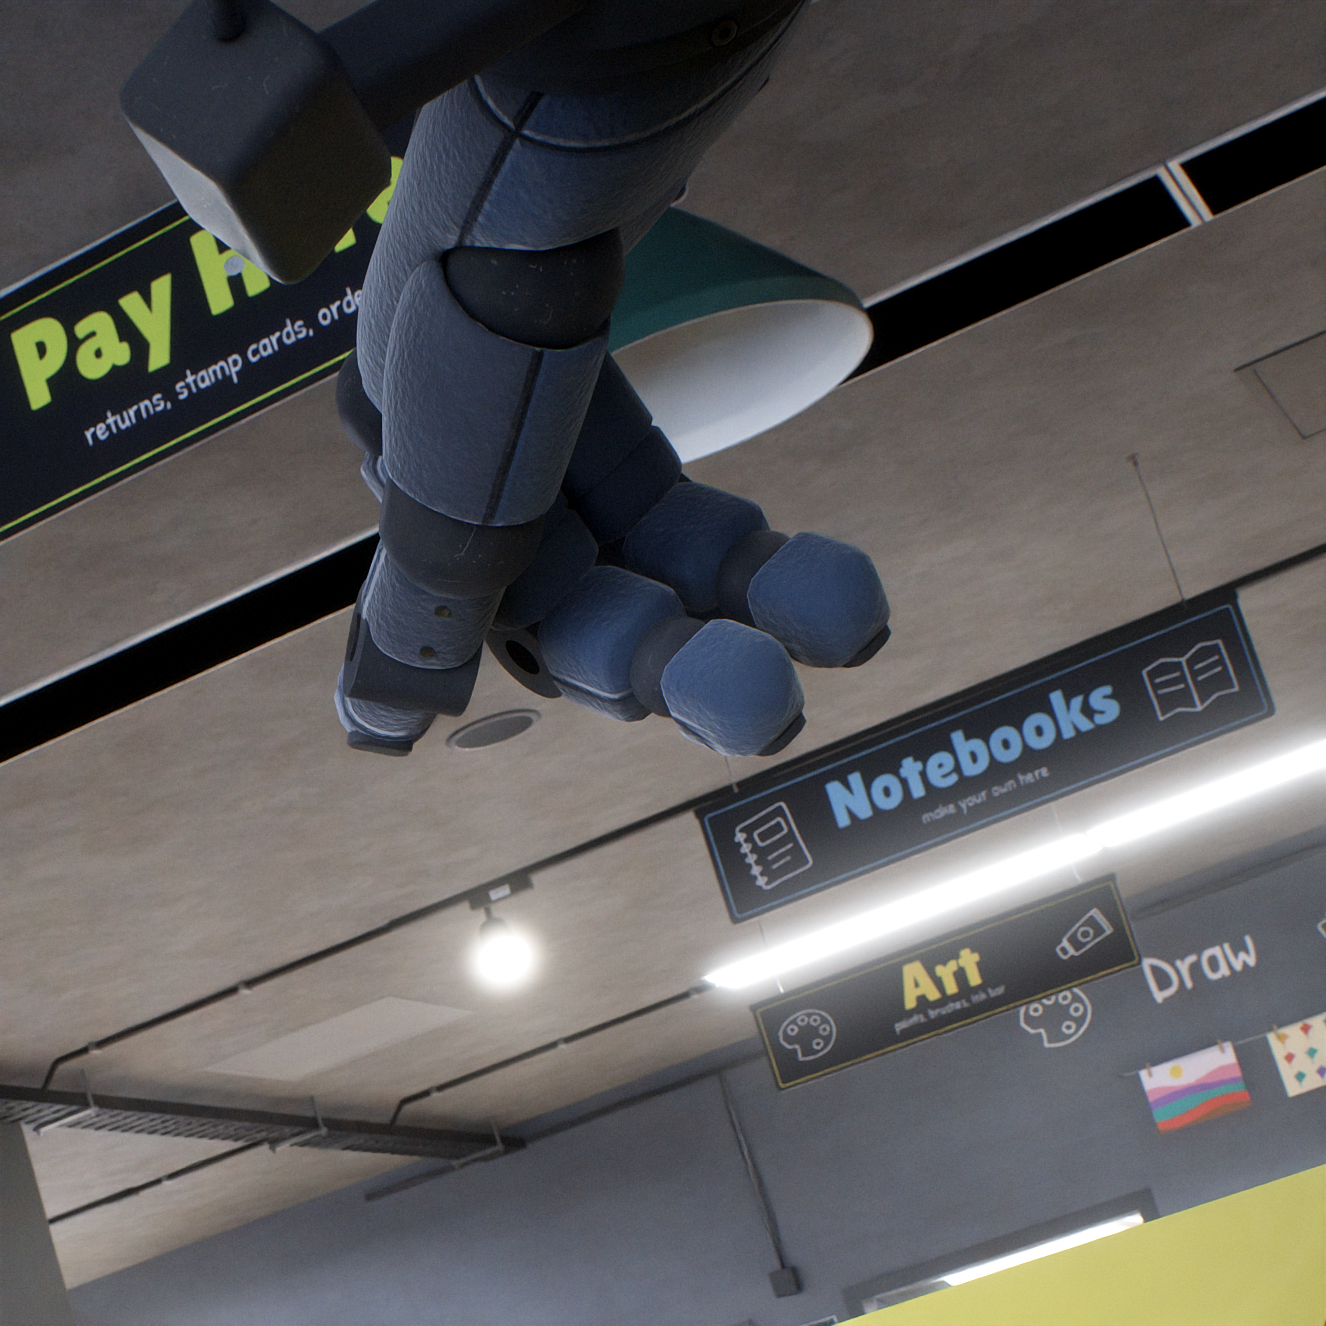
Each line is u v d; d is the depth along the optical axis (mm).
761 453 5594
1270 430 6270
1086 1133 10658
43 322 3484
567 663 483
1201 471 6399
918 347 5289
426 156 418
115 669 5699
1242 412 6116
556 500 483
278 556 5418
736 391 2548
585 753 7116
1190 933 10540
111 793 6426
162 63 331
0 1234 8802
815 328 2479
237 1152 10469
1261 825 10086
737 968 9881
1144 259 5224
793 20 413
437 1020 9415
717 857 6520
